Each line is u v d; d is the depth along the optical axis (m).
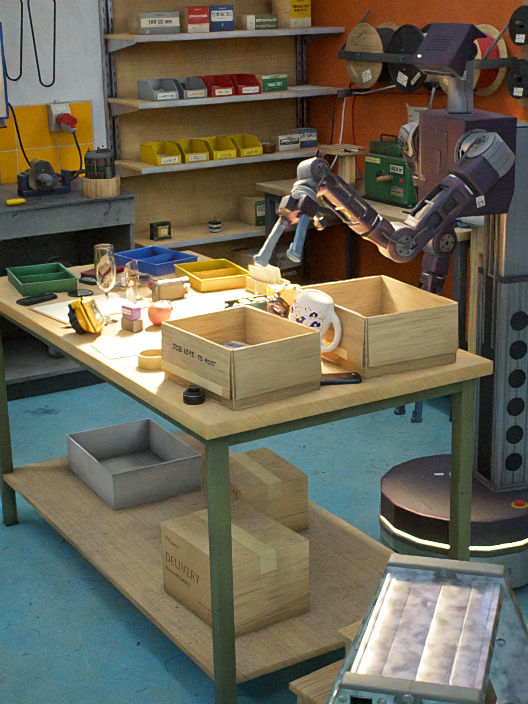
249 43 6.225
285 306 3.334
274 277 3.601
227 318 2.961
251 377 2.661
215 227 6.048
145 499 3.793
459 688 1.726
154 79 5.819
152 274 3.927
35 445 4.820
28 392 5.378
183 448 3.956
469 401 3.007
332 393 2.765
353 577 3.291
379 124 5.991
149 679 3.177
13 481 3.984
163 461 4.112
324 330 2.904
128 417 5.109
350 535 3.541
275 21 5.961
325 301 2.891
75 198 5.274
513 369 3.548
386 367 2.876
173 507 3.758
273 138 6.167
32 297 3.629
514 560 3.514
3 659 3.287
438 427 4.916
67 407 5.248
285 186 5.834
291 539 3.069
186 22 5.727
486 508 3.535
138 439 4.184
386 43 5.624
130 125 5.991
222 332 2.962
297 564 3.059
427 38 3.348
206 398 2.750
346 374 2.853
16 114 5.690
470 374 2.946
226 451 2.663
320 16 6.270
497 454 3.613
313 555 3.423
